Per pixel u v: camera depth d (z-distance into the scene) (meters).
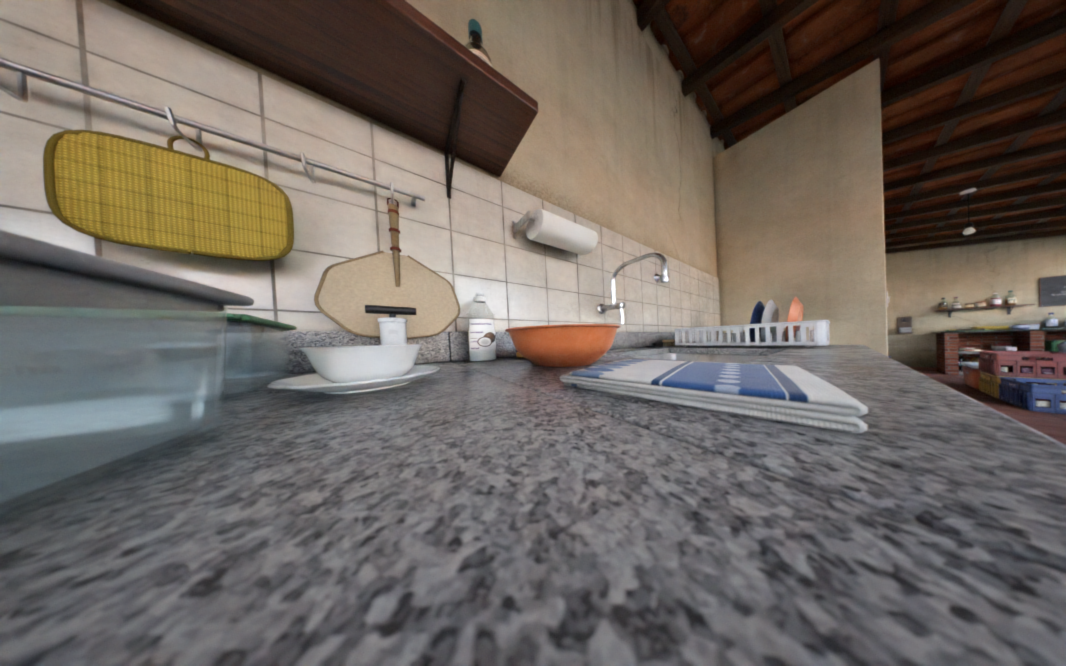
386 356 0.213
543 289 0.710
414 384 0.237
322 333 0.395
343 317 0.378
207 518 0.056
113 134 0.260
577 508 0.056
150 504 0.062
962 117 1.451
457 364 0.452
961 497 0.056
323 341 0.395
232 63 0.349
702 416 0.118
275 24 0.321
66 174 0.243
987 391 2.282
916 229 3.202
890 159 1.949
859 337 1.233
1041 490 0.058
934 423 0.101
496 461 0.079
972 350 3.186
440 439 0.099
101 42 0.287
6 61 0.235
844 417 0.094
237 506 0.060
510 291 0.638
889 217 2.774
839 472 0.067
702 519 0.051
